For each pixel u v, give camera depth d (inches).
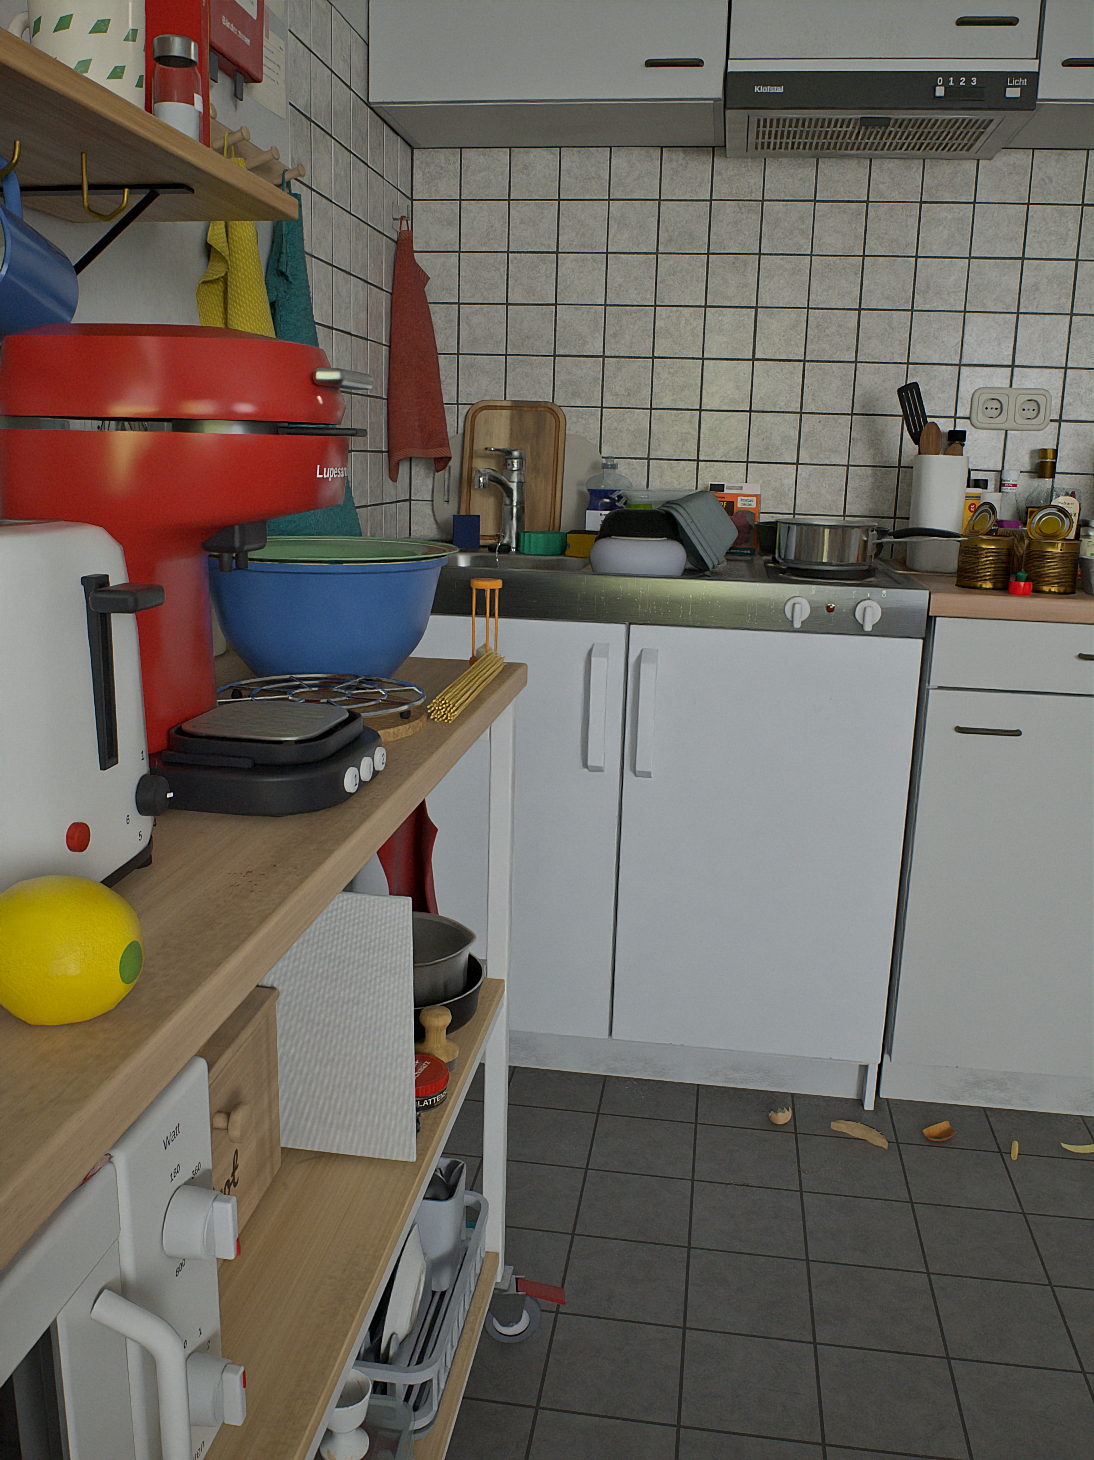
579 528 97.33
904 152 86.95
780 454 94.95
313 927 37.16
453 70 80.48
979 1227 68.46
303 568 41.10
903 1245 66.75
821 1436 53.24
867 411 93.28
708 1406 54.87
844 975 78.06
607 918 79.60
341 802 29.88
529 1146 75.58
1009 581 72.56
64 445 27.50
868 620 71.70
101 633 22.50
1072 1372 57.30
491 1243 56.96
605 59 78.96
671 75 78.59
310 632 42.30
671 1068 83.80
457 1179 53.28
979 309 90.50
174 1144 24.34
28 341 27.42
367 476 87.88
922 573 81.71
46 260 29.90
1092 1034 76.91
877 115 77.94
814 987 78.54
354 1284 33.69
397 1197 37.75
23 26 35.13
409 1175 38.93
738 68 77.23
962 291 90.41
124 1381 22.68
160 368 27.05
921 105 75.85
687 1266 64.61
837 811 75.79
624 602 74.75
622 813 77.91
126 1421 22.83
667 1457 51.92
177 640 30.76
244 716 31.34
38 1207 15.11
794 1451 52.38
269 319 58.66
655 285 93.59
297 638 42.42
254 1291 33.25
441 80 80.73
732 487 96.03
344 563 41.67
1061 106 76.88
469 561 91.36
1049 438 91.75
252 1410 29.03
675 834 77.67
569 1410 54.43
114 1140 17.06
